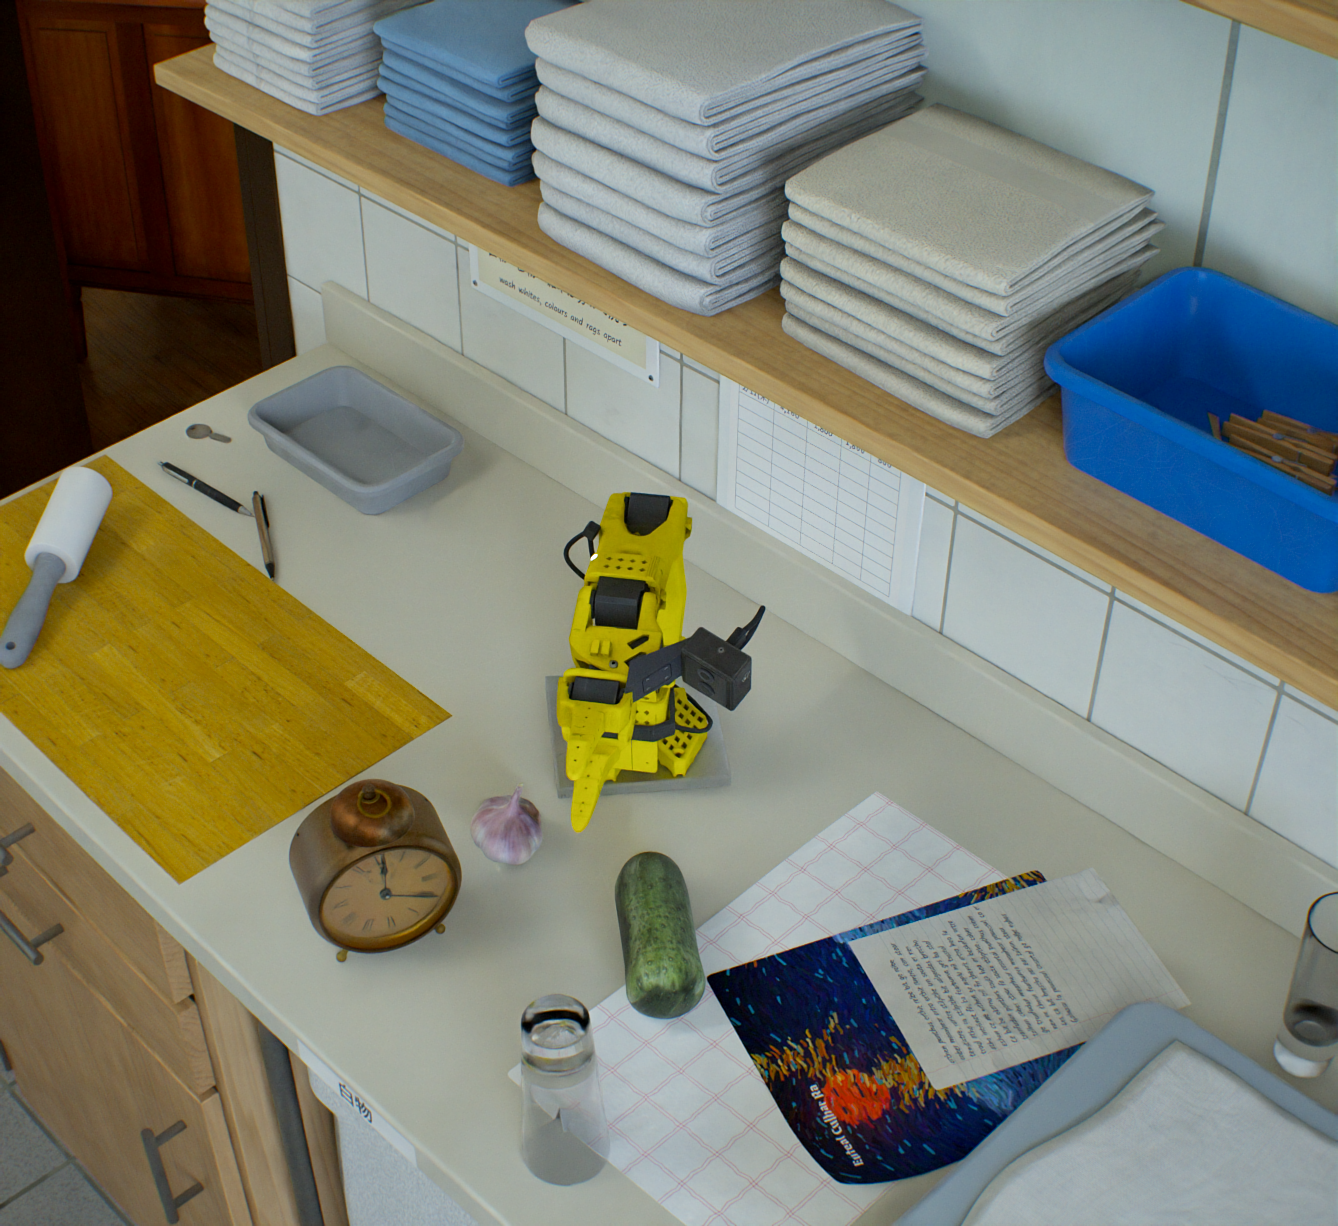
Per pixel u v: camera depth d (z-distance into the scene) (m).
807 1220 1.255
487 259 1.835
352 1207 1.722
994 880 1.491
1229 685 1.406
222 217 3.387
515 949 1.440
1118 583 1.085
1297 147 1.163
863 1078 1.344
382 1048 1.367
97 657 1.692
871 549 1.625
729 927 1.456
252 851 1.515
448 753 1.602
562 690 1.290
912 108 1.336
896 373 1.202
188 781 1.573
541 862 1.508
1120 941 1.441
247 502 1.870
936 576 1.588
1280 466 1.127
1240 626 1.035
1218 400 1.203
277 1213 1.823
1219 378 1.209
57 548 1.734
